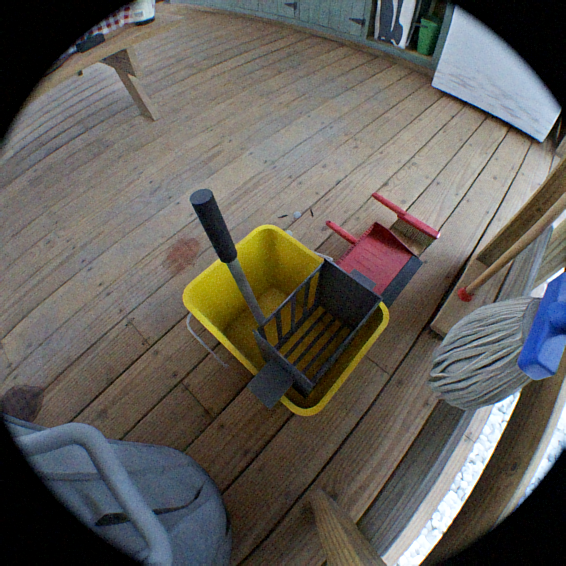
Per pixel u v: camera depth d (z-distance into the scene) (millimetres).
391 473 651
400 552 557
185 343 813
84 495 210
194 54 1812
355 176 1156
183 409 725
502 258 624
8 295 887
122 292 894
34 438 175
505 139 1330
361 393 746
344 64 1697
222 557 437
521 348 304
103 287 903
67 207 1089
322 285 617
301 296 814
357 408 727
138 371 772
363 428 703
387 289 891
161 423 706
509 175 1186
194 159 1221
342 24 1713
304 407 533
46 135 1382
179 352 800
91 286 905
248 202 1085
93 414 710
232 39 1942
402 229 1020
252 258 720
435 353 492
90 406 720
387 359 790
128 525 231
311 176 1156
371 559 289
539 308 319
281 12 1919
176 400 735
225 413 721
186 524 350
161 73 1672
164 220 1043
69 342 809
